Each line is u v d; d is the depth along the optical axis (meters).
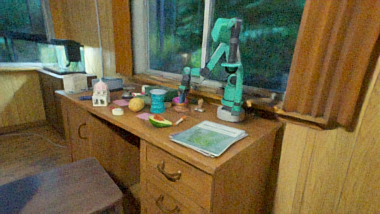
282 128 1.123
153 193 0.952
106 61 2.230
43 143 2.308
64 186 0.970
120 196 0.915
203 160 0.680
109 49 2.144
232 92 1.030
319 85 0.909
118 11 1.766
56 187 0.964
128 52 1.792
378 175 0.916
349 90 0.847
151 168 0.914
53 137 2.451
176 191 0.824
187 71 1.117
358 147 0.935
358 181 0.961
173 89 1.378
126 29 1.740
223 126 0.940
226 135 0.845
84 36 2.440
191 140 0.784
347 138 0.952
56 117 2.419
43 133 2.544
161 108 1.120
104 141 1.390
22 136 2.455
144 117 1.040
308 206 1.118
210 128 0.908
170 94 1.341
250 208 1.059
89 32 2.345
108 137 1.405
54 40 2.444
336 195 1.026
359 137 0.926
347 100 0.855
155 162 0.899
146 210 1.015
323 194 1.060
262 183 1.127
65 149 2.195
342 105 0.875
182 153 0.723
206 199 0.720
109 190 0.949
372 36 0.776
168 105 1.227
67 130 1.542
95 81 1.505
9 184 0.985
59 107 2.315
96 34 2.255
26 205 0.868
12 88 2.481
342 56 0.842
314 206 1.099
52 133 2.549
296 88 0.964
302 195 1.127
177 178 0.818
